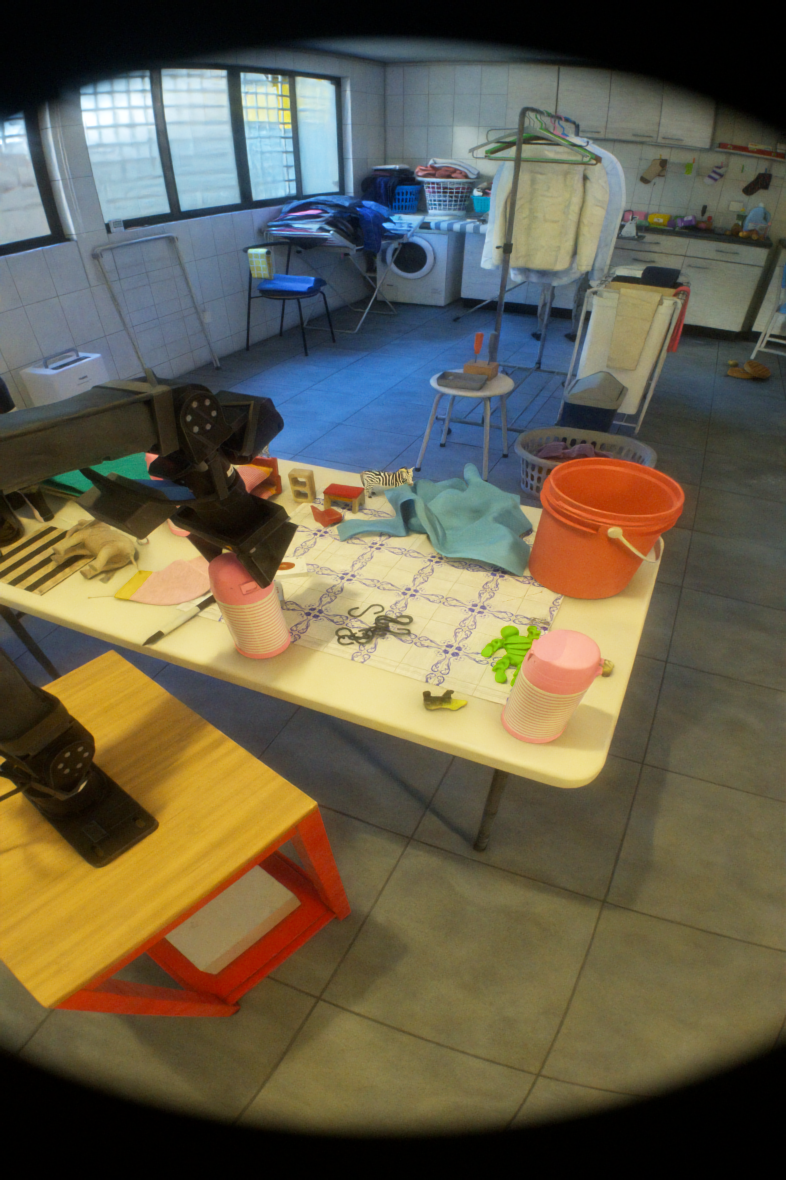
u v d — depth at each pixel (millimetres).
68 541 901
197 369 3629
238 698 1573
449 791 1355
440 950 1072
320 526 1024
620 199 2294
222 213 3311
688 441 2811
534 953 1063
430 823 1292
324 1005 989
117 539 913
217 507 560
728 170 3622
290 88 3267
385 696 729
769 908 1109
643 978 1014
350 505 1079
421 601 867
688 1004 966
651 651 1705
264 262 3321
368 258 4901
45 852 535
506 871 1202
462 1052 919
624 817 1295
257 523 609
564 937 1087
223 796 589
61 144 2182
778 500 2382
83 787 543
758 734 1465
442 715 706
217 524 590
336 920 1121
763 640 1736
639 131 3437
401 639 805
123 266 2829
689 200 3904
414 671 759
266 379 3464
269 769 615
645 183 3874
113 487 495
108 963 456
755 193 3677
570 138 2061
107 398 413
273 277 3424
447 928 1107
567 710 607
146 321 3127
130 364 3159
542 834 1267
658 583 1951
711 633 1762
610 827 1276
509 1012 975
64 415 381
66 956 457
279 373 3545
